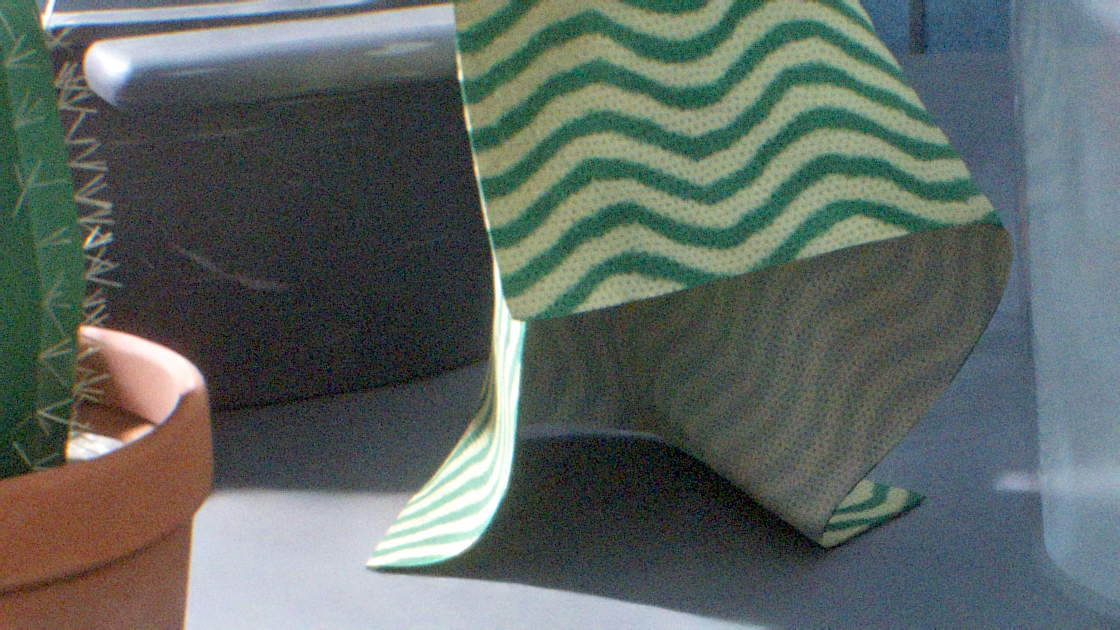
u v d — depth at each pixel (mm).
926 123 566
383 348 705
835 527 618
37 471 457
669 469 657
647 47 553
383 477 653
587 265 551
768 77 557
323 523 627
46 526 434
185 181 660
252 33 631
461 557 609
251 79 617
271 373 694
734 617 578
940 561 605
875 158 558
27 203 437
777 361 613
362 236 686
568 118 549
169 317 677
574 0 546
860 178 556
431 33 635
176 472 454
